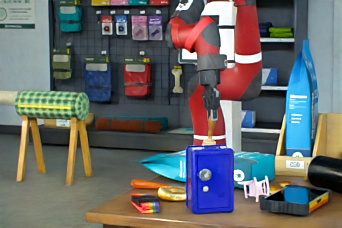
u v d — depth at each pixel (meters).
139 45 8.003
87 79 7.998
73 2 7.968
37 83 8.483
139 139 7.598
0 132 8.698
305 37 7.329
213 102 2.931
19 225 5.026
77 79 8.282
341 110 7.363
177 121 7.952
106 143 7.722
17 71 8.551
